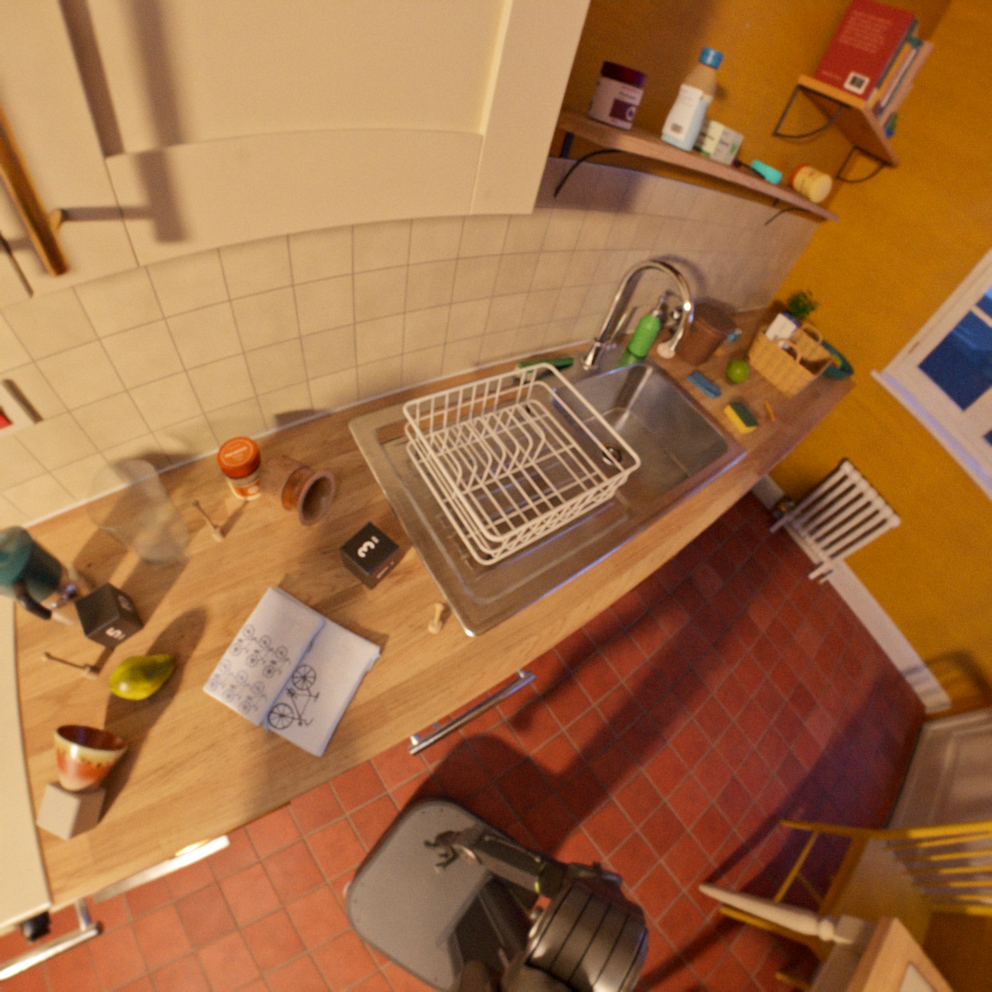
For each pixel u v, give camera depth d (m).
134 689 0.386
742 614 1.759
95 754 0.314
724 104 0.704
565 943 0.235
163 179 0.170
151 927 0.642
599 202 0.771
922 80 0.882
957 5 0.675
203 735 0.423
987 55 0.688
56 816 0.268
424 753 1.185
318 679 0.507
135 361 0.474
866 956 0.439
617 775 1.244
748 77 0.664
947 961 0.567
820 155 1.055
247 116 0.177
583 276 0.936
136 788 0.353
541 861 0.549
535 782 1.191
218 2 0.123
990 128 0.788
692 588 1.796
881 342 1.447
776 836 1.141
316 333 0.652
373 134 0.224
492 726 1.287
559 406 1.068
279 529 0.635
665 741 1.346
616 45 0.500
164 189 0.174
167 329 0.477
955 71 0.786
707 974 0.819
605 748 1.303
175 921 0.675
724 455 0.997
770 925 0.772
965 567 1.346
